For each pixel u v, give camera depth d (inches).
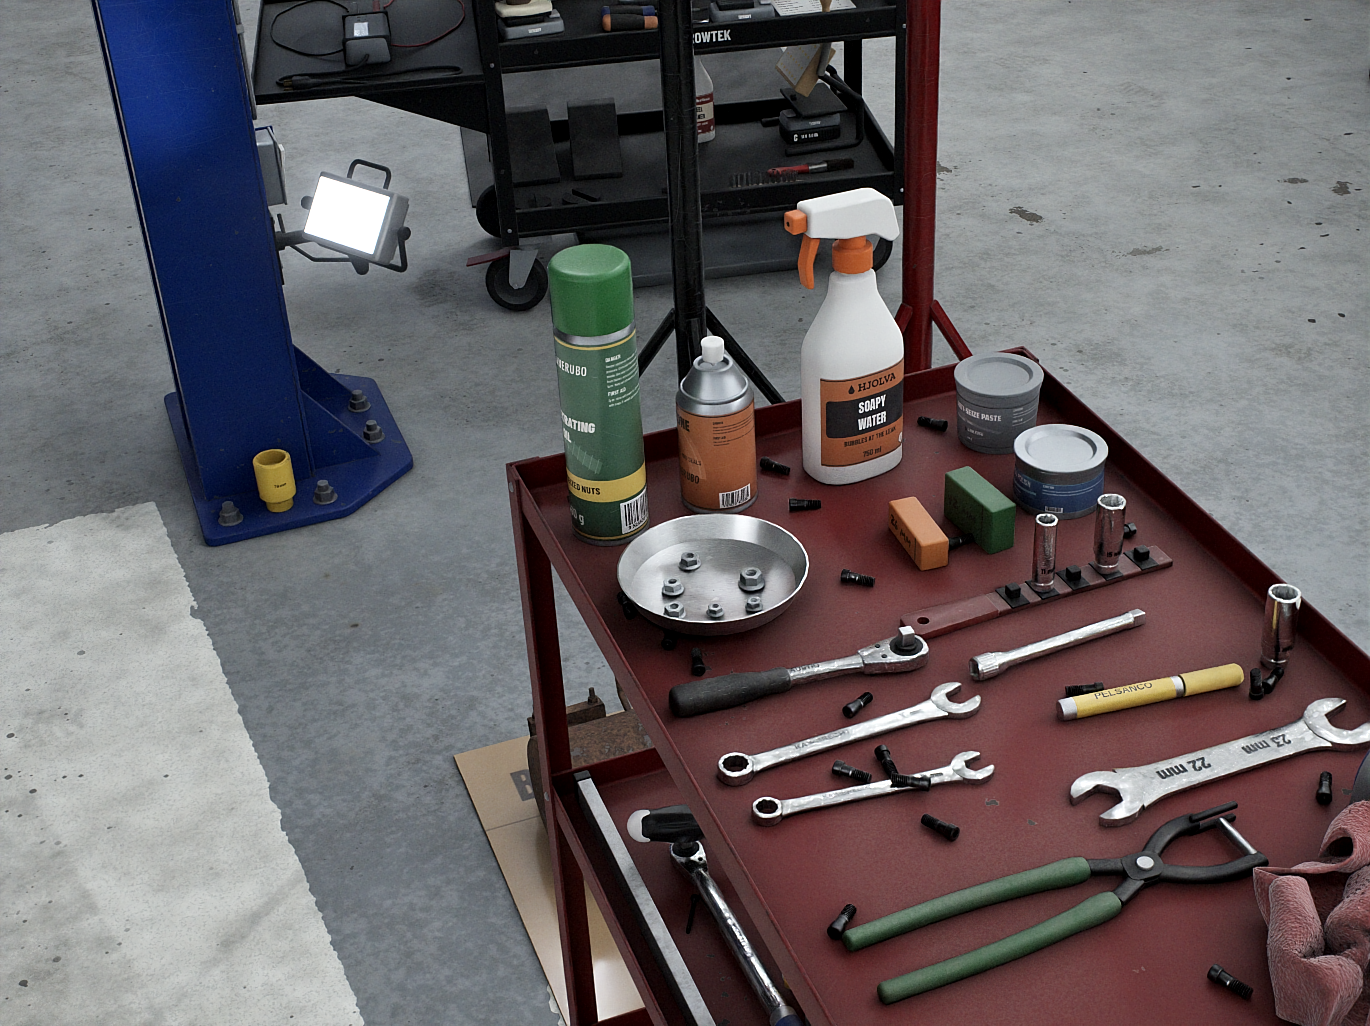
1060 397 68.30
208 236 120.09
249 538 126.50
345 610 119.28
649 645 58.39
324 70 140.99
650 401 139.27
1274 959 44.86
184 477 133.49
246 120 117.27
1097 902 47.71
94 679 114.59
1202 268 152.84
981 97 185.52
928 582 60.44
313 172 177.86
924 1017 45.64
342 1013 91.64
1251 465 128.25
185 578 123.07
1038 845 50.33
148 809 104.57
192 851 101.61
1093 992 46.03
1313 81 184.90
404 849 100.96
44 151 185.38
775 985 64.00
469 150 179.89
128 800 105.28
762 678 55.67
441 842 101.27
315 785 105.58
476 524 126.73
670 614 58.47
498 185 144.27
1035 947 46.97
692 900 68.37
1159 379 138.42
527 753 100.40
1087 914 47.48
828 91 159.09
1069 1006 45.71
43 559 125.70
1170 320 145.82
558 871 74.32
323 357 147.33
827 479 65.26
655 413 137.79
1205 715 54.40
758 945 66.63
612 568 61.92
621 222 147.49
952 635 58.08
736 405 62.27
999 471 65.68
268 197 126.25
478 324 150.70
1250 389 136.62
